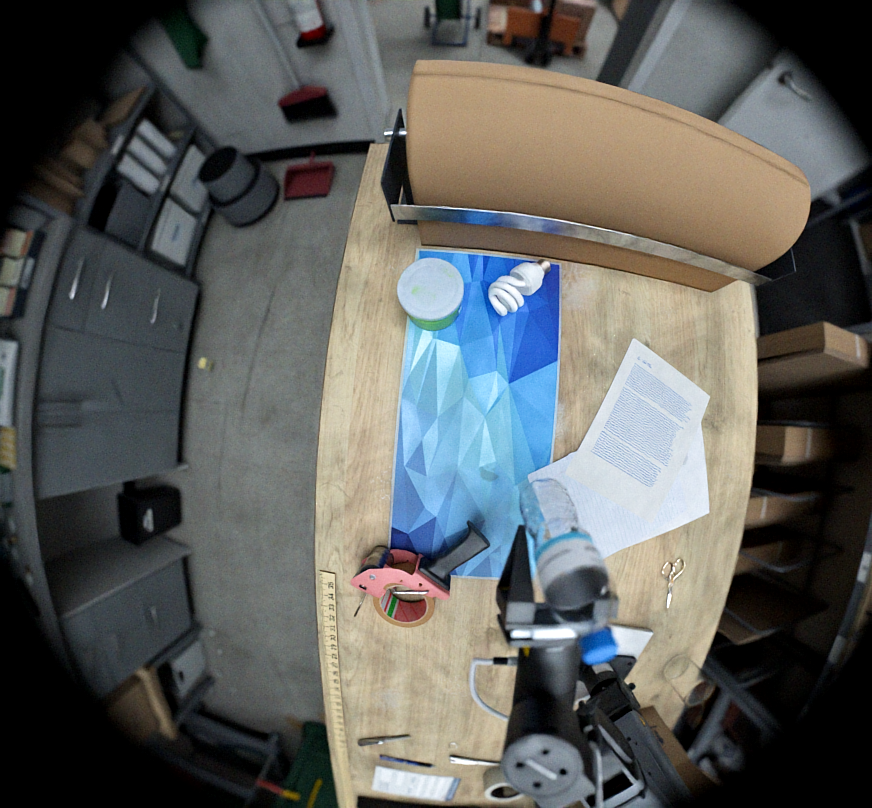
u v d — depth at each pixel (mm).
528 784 114
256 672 1270
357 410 476
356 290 489
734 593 992
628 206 322
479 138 276
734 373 477
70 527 872
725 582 449
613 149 265
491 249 484
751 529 1108
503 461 466
